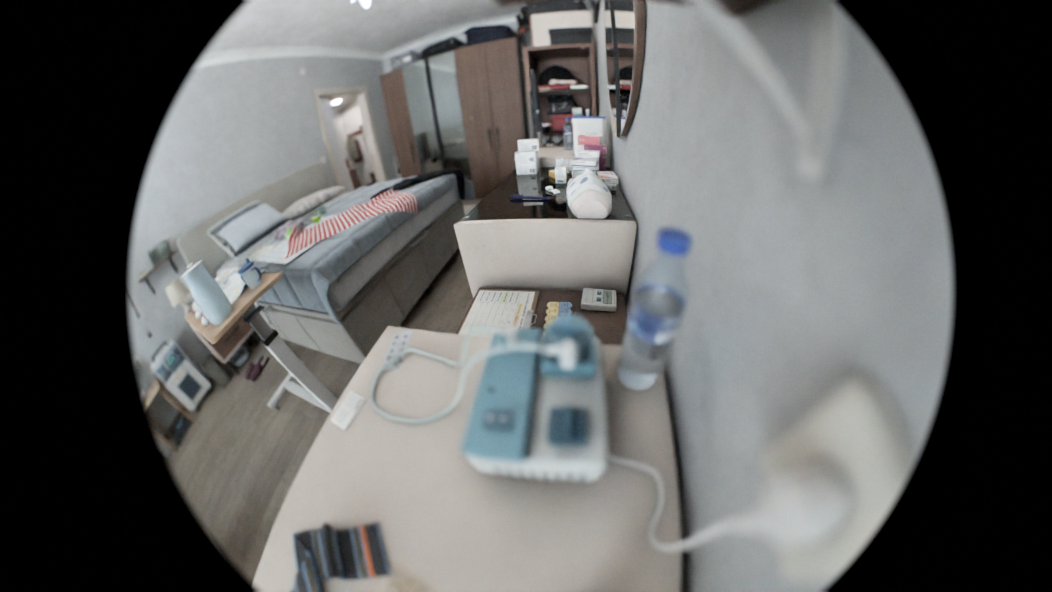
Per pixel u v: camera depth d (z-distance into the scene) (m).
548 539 0.186
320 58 1.759
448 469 0.250
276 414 0.988
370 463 0.246
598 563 0.161
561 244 0.673
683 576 0.150
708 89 0.198
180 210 0.775
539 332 0.315
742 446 0.150
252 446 0.778
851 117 0.053
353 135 5.785
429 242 1.765
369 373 0.364
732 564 0.098
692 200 0.291
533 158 1.067
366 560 0.145
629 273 0.694
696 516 0.181
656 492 0.213
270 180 1.715
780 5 0.059
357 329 1.114
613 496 0.217
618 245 0.648
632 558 0.160
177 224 0.768
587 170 0.715
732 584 0.085
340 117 5.420
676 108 0.301
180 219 0.791
